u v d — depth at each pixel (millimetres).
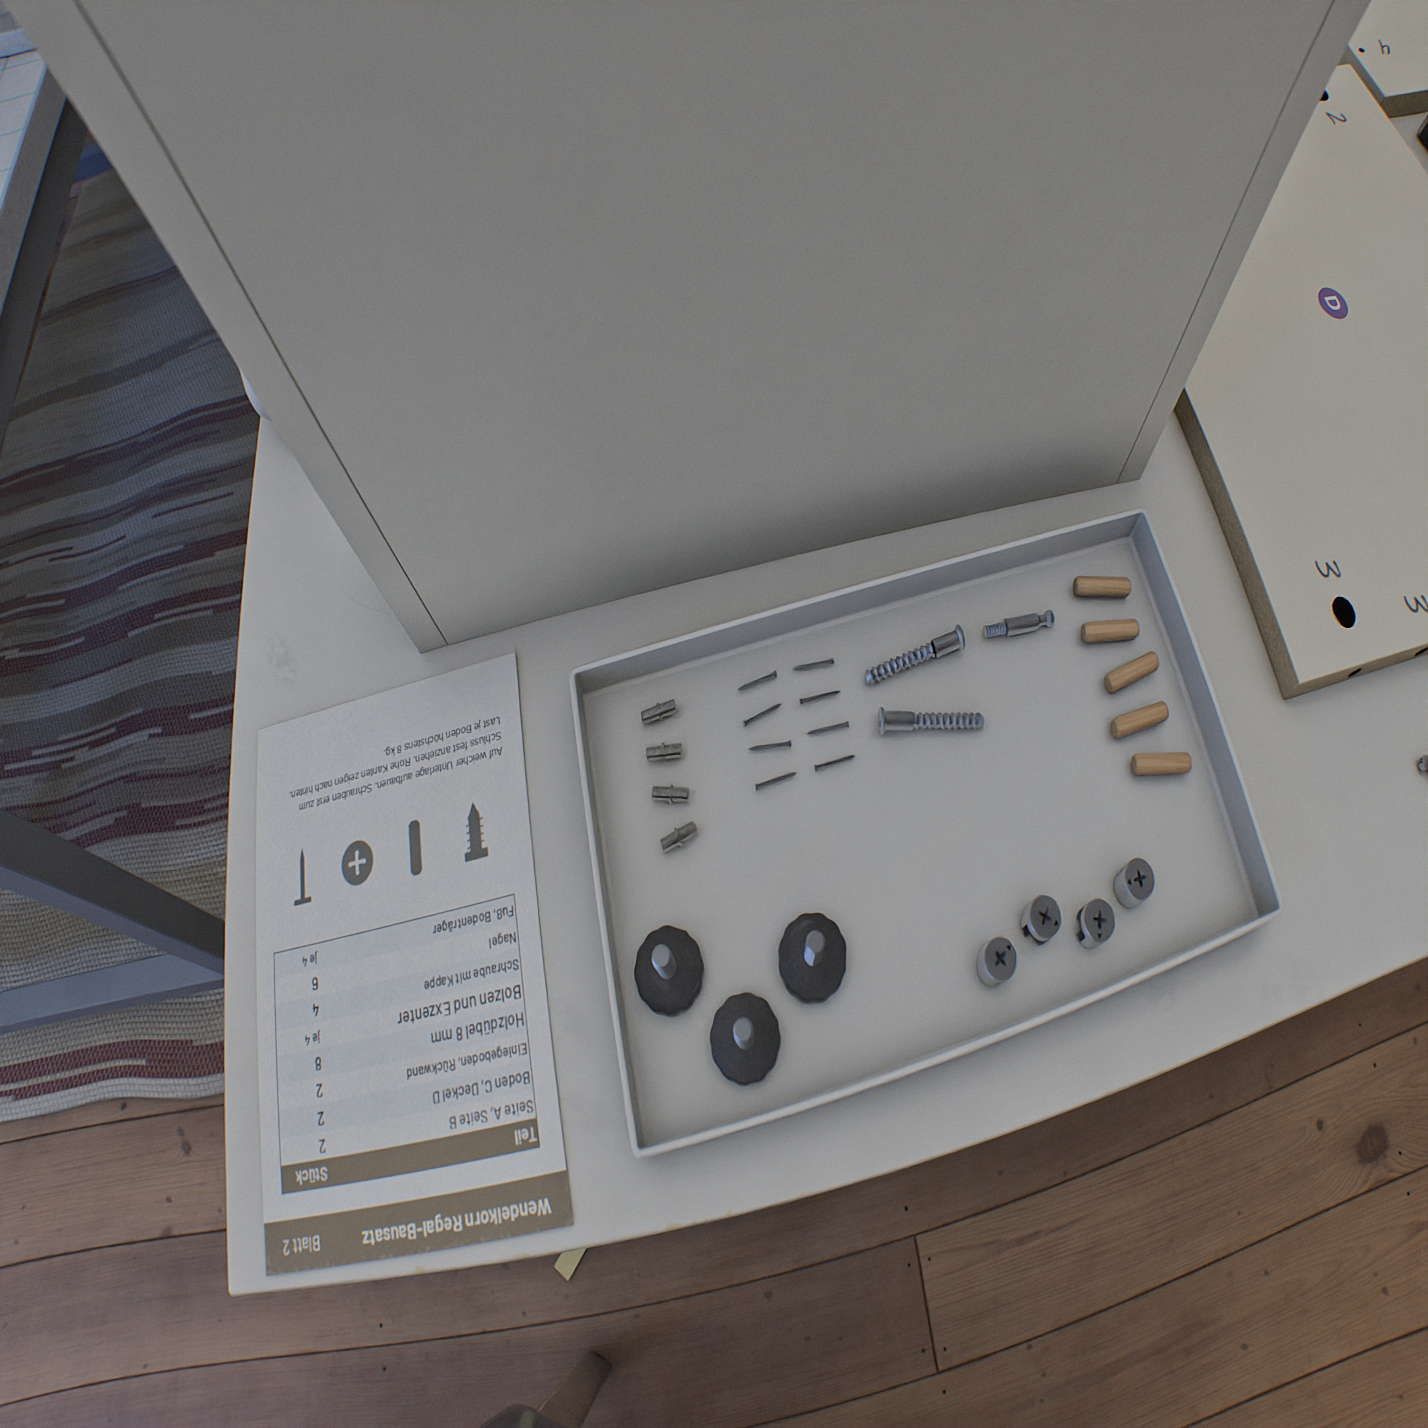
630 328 278
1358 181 470
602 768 377
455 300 251
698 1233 992
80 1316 970
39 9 155
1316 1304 901
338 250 225
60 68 165
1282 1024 1019
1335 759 360
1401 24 525
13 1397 941
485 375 279
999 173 253
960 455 372
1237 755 364
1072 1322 926
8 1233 1008
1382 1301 895
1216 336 427
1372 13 531
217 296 223
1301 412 408
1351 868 342
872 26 207
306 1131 332
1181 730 367
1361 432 402
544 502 339
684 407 314
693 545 386
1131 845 352
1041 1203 976
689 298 273
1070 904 345
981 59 219
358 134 199
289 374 255
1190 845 350
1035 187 259
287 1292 978
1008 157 248
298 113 190
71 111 726
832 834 362
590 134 218
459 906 362
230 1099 337
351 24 177
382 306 245
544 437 310
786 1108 309
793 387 318
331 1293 977
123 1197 1020
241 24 169
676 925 353
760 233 258
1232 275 304
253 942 361
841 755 373
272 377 253
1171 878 346
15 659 1323
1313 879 342
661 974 325
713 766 375
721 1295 966
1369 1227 924
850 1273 966
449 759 385
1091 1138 997
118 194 1751
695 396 311
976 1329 933
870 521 400
